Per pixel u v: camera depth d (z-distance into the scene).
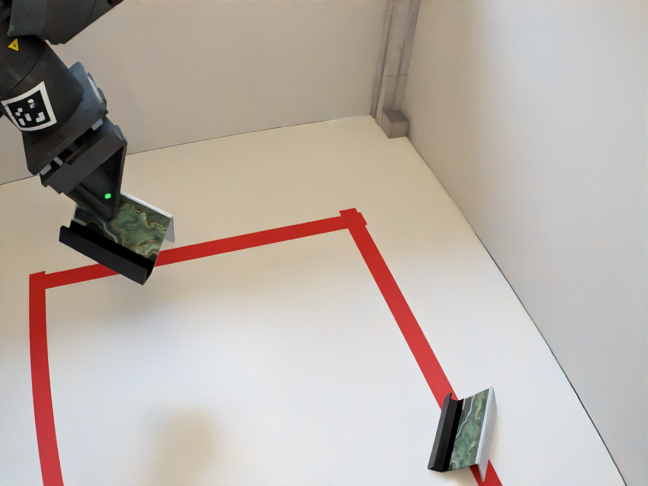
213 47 0.737
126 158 0.818
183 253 0.690
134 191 0.766
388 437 0.536
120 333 0.596
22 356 0.553
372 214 0.769
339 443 0.528
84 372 0.553
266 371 0.582
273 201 0.772
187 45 0.718
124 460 0.487
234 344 0.603
